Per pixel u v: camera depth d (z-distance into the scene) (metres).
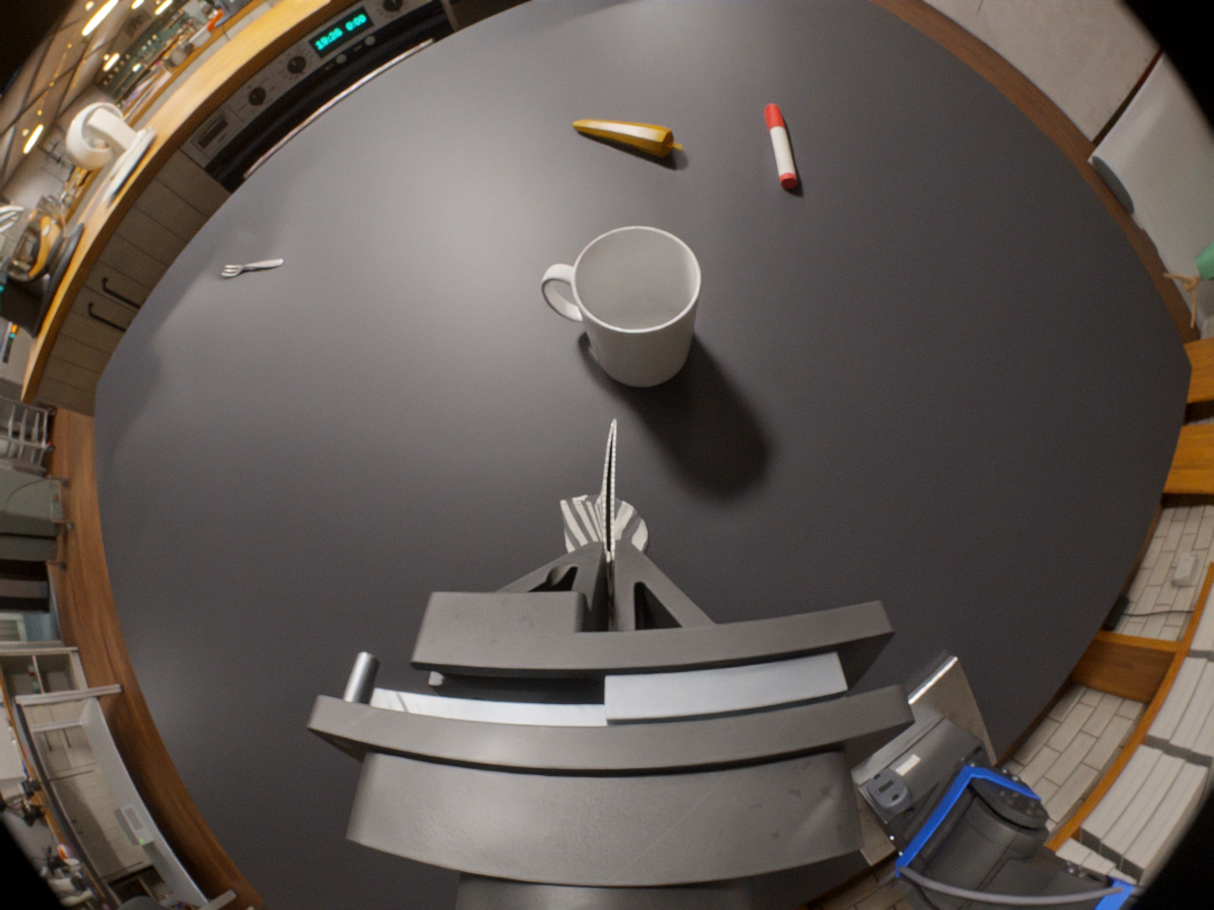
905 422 0.316
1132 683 0.442
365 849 0.306
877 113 0.373
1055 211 0.318
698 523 0.327
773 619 0.069
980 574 0.284
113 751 0.948
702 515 0.328
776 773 0.050
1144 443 0.253
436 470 0.361
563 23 0.470
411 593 0.347
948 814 0.165
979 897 0.078
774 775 0.050
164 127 0.412
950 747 0.215
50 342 0.411
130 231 0.461
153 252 0.550
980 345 0.315
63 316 0.414
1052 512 0.276
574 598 0.078
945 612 0.284
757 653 0.064
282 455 0.389
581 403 0.354
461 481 0.357
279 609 0.362
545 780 0.054
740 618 0.311
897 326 0.330
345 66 0.536
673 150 0.389
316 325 0.411
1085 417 0.281
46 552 1.292
